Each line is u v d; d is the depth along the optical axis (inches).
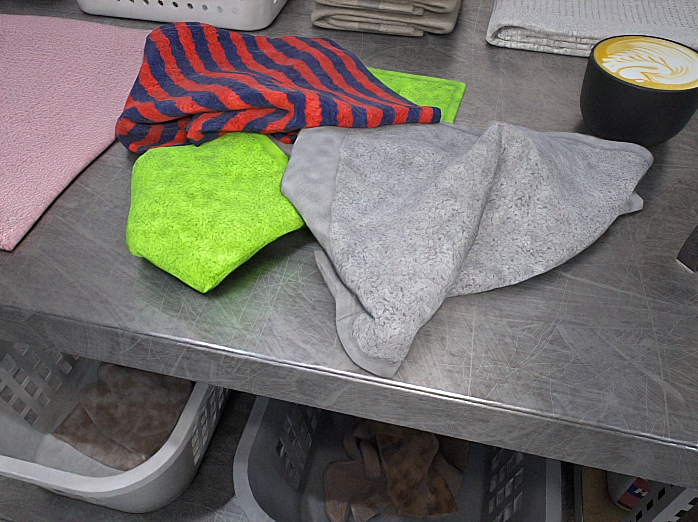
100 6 23.57
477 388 11.75
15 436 37.05
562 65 20.97
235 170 14.80
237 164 14.94
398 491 34.45
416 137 15.83
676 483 11.99
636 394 11.64
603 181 15.17
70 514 36.09
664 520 28.06
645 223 15.13
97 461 38.10
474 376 11.95
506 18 21.33
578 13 22.14
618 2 22.86
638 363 12.15
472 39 22.42
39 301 13.39
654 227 15.02
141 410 39.34
